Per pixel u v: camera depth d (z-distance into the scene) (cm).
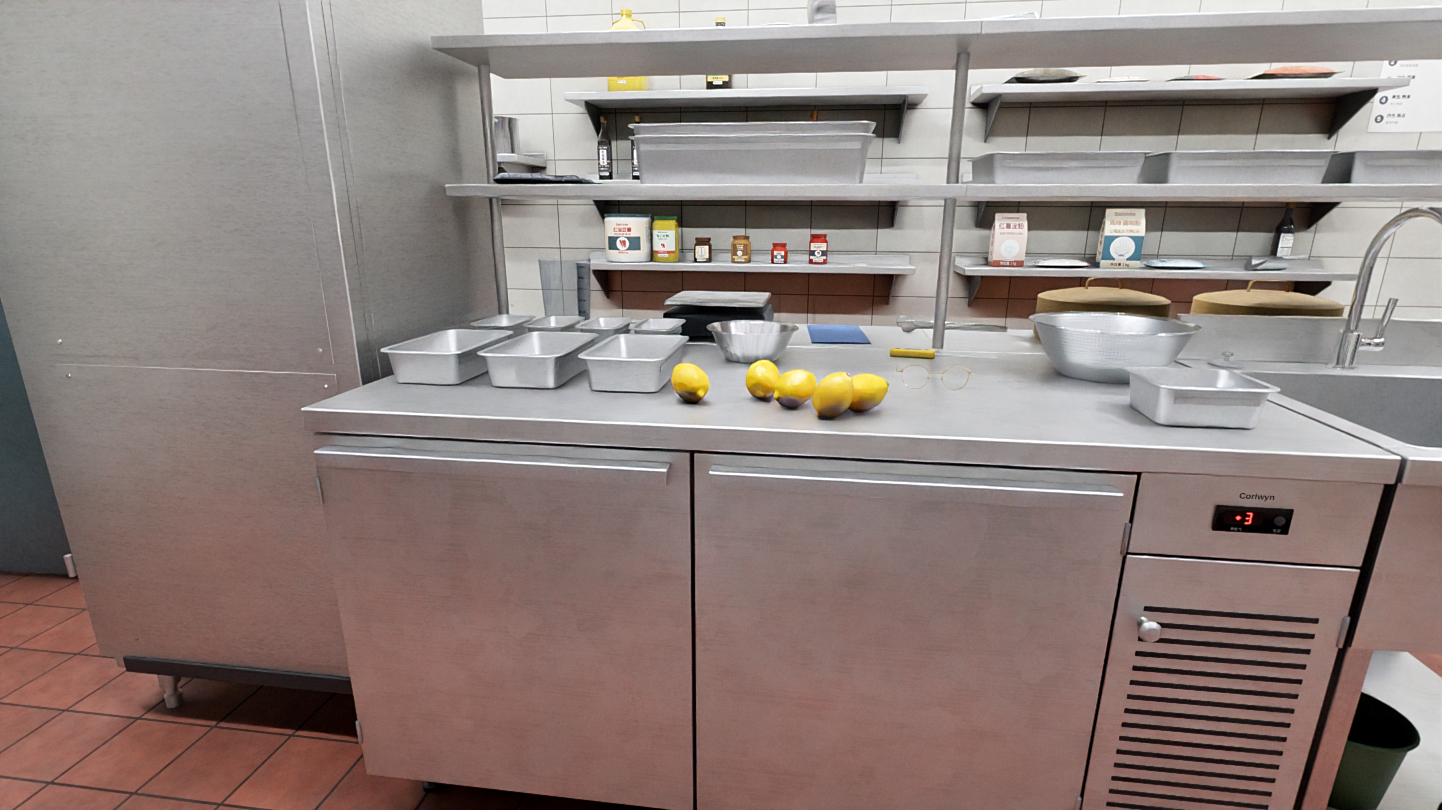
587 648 121.5
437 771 133.8
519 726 128.1
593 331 157.8
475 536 118.3
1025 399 123.2
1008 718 114.1
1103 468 100.1
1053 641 109.3
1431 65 273.8
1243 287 304.5
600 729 125.8
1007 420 110.5
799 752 121.4
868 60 159.5
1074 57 155.4
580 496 113.6
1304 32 133.5
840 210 318.3
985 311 321.8
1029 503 100.3
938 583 109.3
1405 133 281.2
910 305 325.6
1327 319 152.6
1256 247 299.6
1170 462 98.6
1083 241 308.1
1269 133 287.5
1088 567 105.3
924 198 157.5
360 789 147.2
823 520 109.0
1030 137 299.8
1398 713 122.7
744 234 326.9
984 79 296.1
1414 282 295.2
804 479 104.0
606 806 143.3
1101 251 294.2
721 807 127.0
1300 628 103.9
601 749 127.0
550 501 114.6
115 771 151.6
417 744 132.6
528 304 350.5
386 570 122.7
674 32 142.8
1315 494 98.3
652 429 107.8
